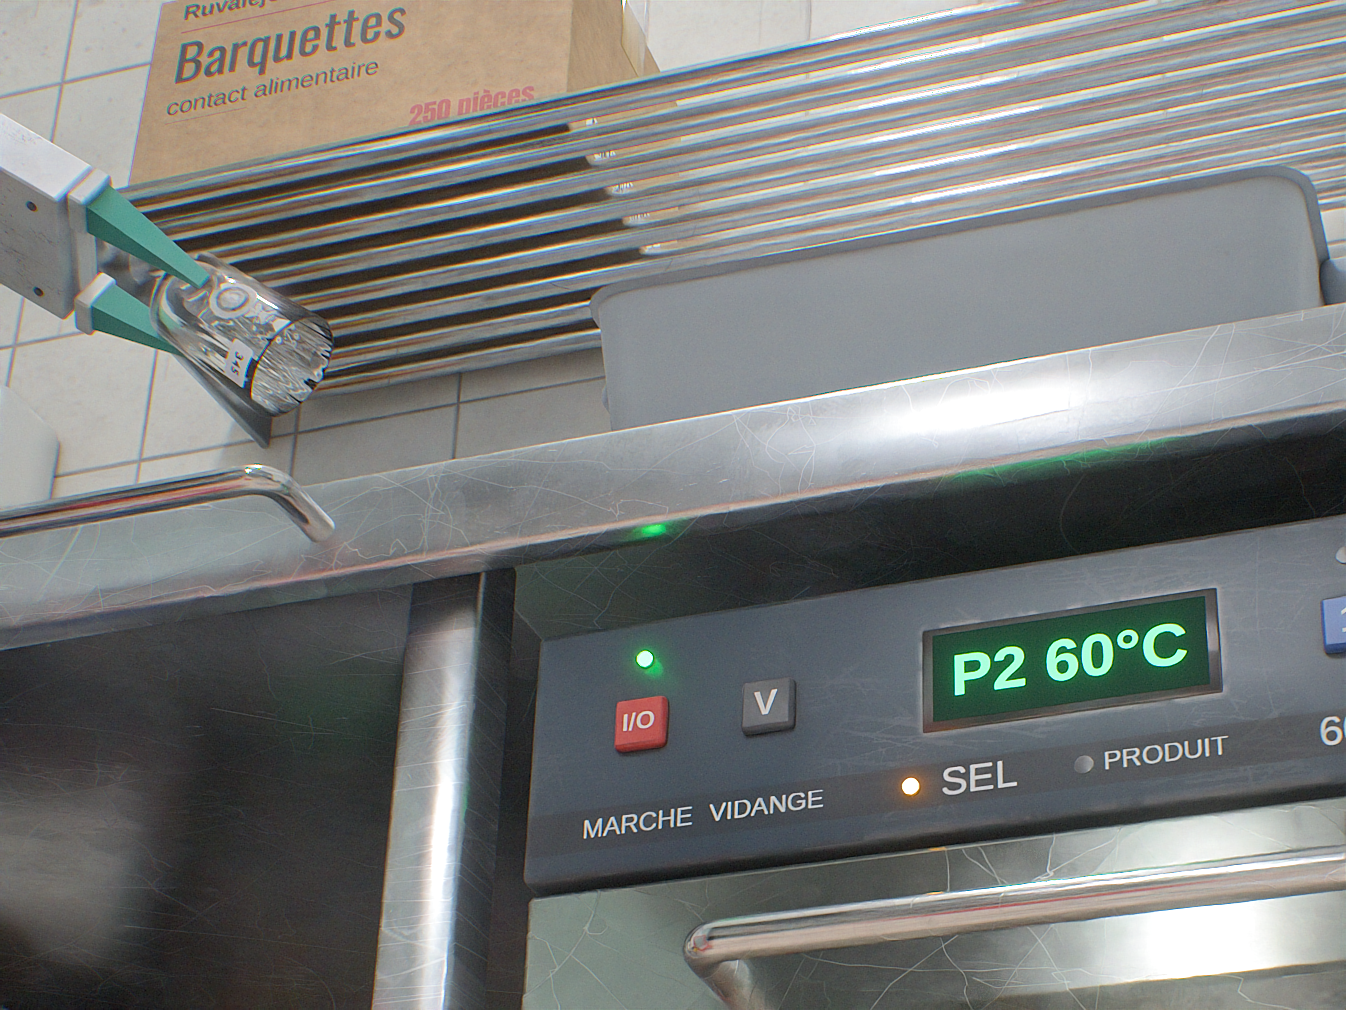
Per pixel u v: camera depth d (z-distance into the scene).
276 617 1.274
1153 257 1.171
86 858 1.541
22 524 1.168
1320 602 1.059
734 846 1.093
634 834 1.111
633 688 1.143
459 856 1.124
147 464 2.199
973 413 1.102
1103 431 1.078
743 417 1.138
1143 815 1.053
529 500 1.154
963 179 1.882
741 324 1.221
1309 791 1.032
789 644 1.128
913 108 1.817
